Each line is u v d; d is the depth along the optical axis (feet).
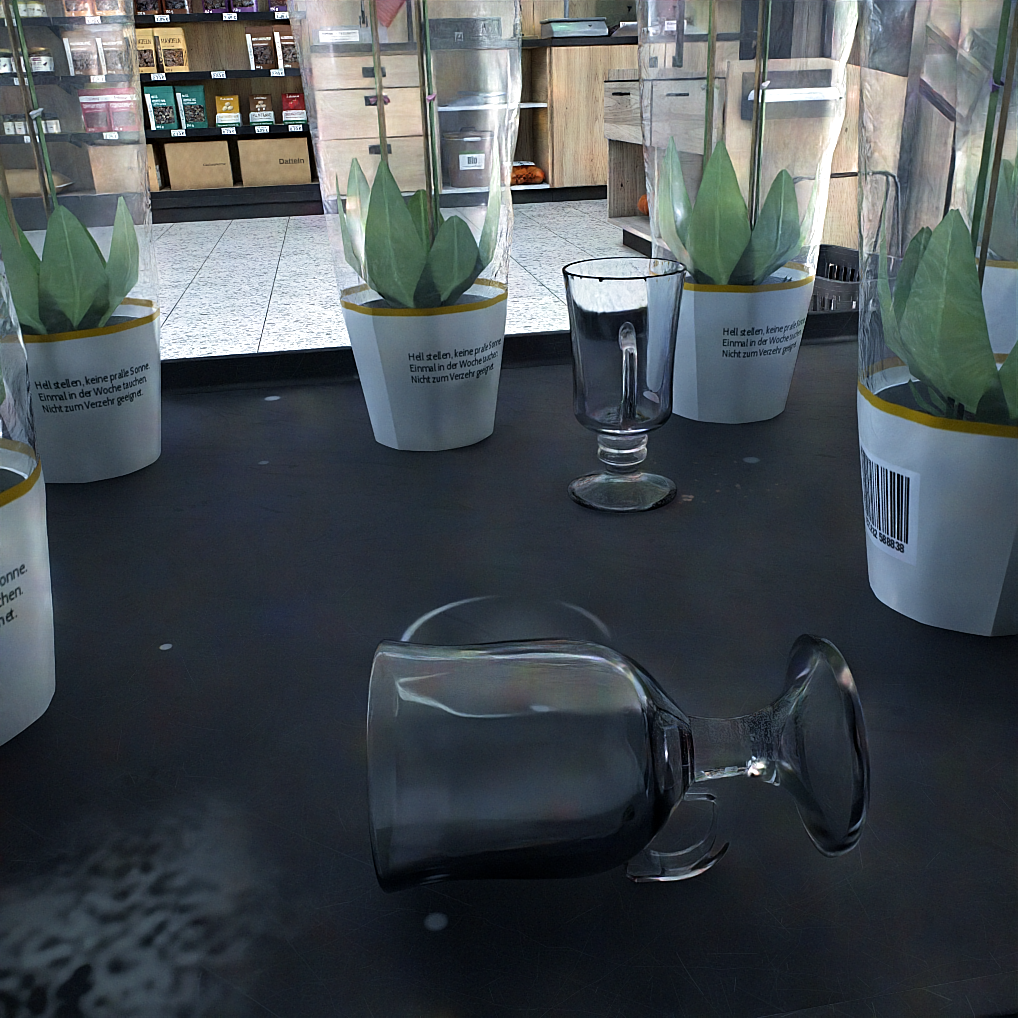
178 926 1.092
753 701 1.447
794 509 2.078
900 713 1.408
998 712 1.402
